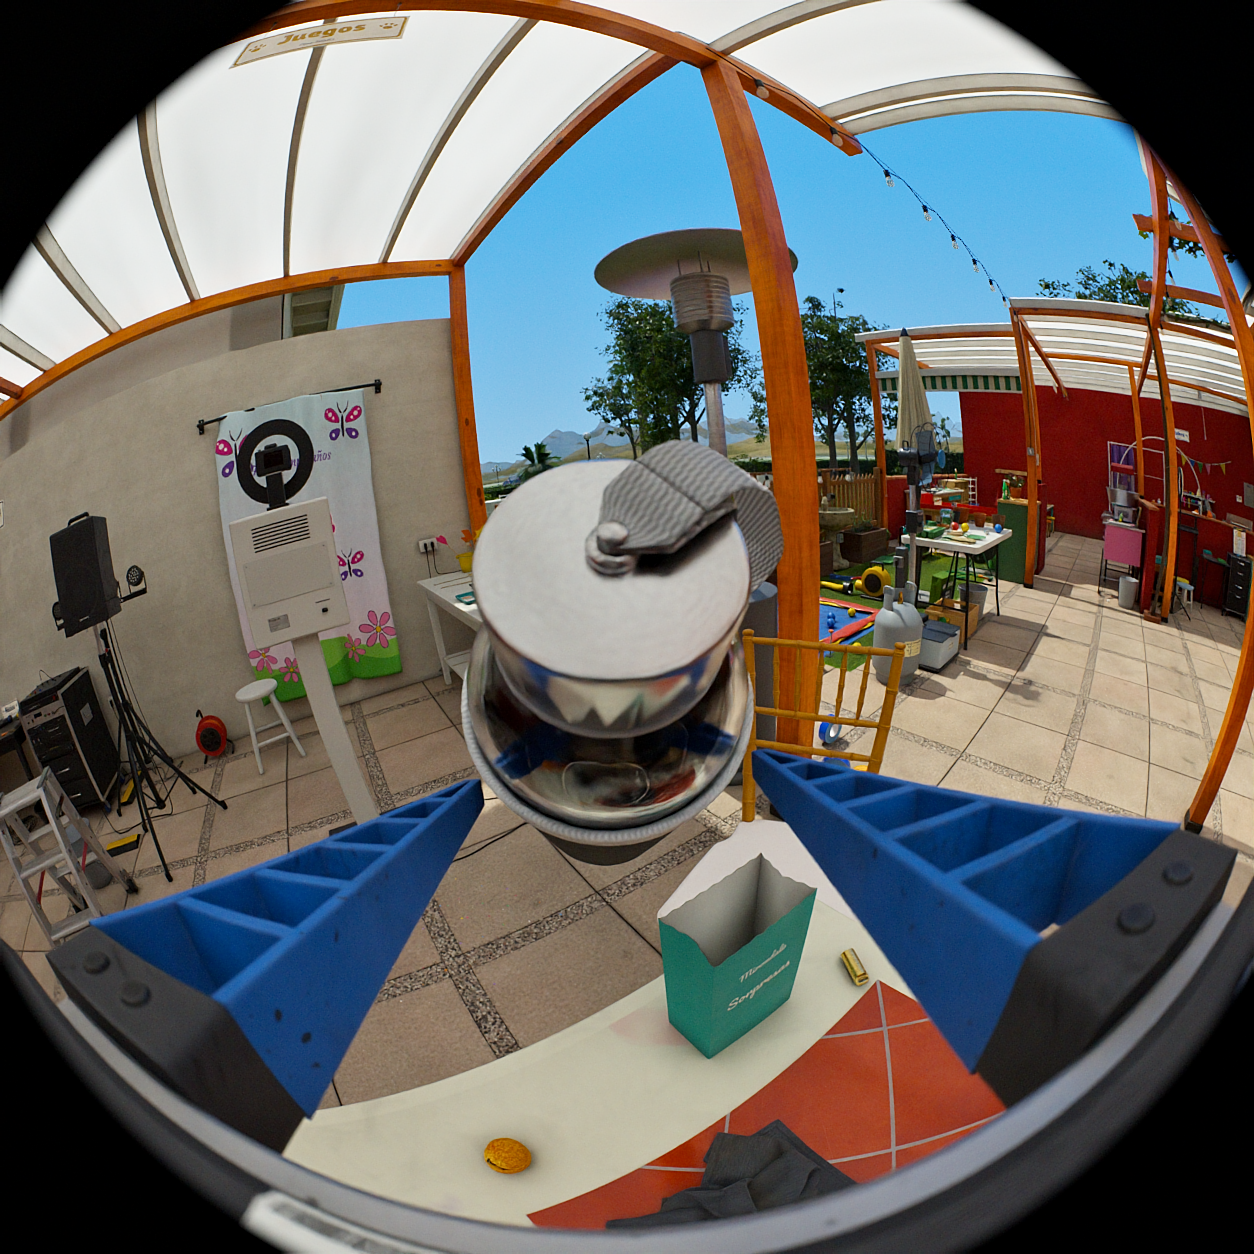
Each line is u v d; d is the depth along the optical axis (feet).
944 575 11.474
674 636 0.219
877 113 3.592
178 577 7.413
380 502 9.954
